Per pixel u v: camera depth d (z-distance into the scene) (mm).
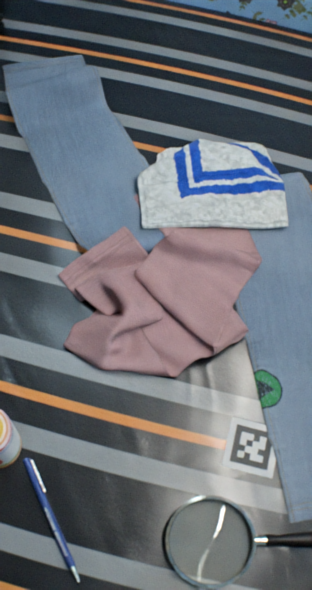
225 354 630
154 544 516
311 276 692
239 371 620
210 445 573
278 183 715
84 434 569
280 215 697
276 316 658
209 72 895
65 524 519
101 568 500
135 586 494
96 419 579
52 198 725
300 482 556
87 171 752
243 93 873
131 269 660
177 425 582
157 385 604
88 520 523
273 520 536
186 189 720
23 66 863
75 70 802
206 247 660
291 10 962
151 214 708
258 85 889
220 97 862
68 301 649
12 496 529
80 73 797
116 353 608
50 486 538
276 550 520
